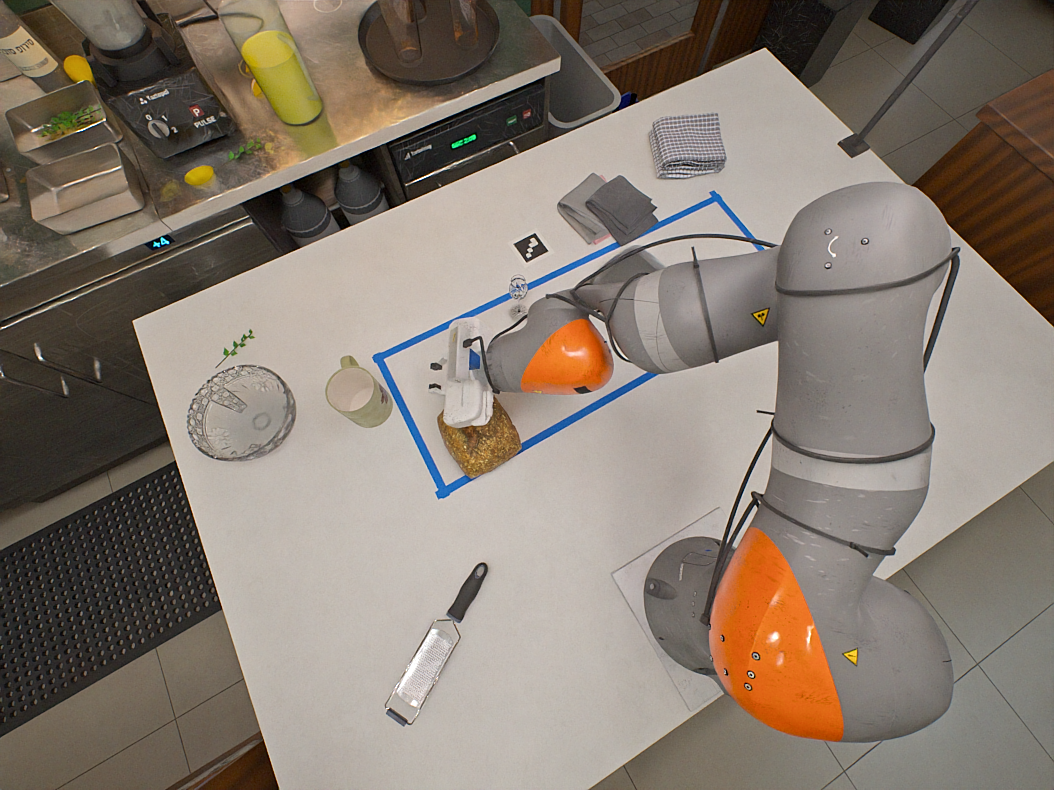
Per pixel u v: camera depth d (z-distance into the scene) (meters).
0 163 0.996
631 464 0.933
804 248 0.382
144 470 1.680
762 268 0.506
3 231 0.941
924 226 0.350
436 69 1.088
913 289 0.352
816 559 0.424
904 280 0.345
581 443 0.947
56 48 1.076
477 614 0.842
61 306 1.010
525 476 0.924
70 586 1.541
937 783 1.382
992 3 2.524
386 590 0.855
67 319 1.044
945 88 2.315
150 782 1.377
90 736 1.414
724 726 1.428
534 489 0.916
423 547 0.880
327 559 0.872
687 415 0.967
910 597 0.466
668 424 0.960
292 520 0.895
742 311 0.503
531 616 0.842
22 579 1.548
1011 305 1.055
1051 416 0.969
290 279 1.071
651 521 0.897
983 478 0.926
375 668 0.814
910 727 0.418
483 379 0.786
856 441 0.404
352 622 0.838
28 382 1.134
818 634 0.418
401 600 0.850
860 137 1.169
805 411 0.427
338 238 1.109
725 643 0.474
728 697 1.453
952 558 1.589
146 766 1.390
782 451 0.465
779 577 0.441
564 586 0.858
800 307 0.392
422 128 1.166
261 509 0.902
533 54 1.112
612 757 0.772
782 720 0.441
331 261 1.088
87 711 1.435
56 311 1.014
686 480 0.923
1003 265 1.198
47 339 1.061
